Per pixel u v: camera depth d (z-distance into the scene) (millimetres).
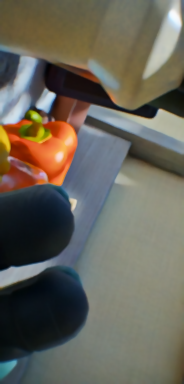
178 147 996
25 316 81
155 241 853
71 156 528
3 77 473
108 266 781
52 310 81
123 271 782
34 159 490
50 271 86
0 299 84
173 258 835
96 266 774
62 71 601
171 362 683
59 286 83
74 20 249
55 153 497
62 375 624
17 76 514
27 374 612
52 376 619
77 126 878
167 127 1149
